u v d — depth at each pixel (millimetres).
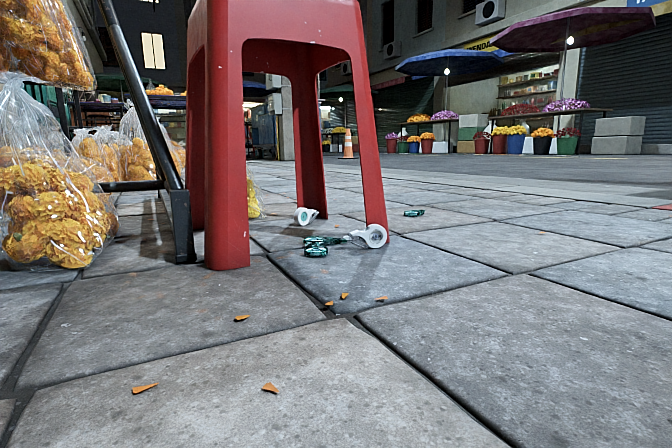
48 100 3708
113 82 11387
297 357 348
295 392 298
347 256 665
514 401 283
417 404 282
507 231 837
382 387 302
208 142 595
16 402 301
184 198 628
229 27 576
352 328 402
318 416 271
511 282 526
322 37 649
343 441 247
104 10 816
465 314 430
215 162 588
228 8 574
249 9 588
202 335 395
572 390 295
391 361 339
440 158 5337
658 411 270
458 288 523
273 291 511
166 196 1214
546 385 301
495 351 352
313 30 641
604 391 293
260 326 413
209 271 598
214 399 291
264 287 526
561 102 6775
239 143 596
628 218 949
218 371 328
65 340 390
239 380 315
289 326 416
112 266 633
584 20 6696
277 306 463
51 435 257
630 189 1499
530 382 306
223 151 587
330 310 459
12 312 456
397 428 258
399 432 254
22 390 316
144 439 252
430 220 968
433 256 655
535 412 272
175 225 629
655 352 346
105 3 812
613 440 245
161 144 681
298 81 933
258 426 262
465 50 8176
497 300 466
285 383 310
